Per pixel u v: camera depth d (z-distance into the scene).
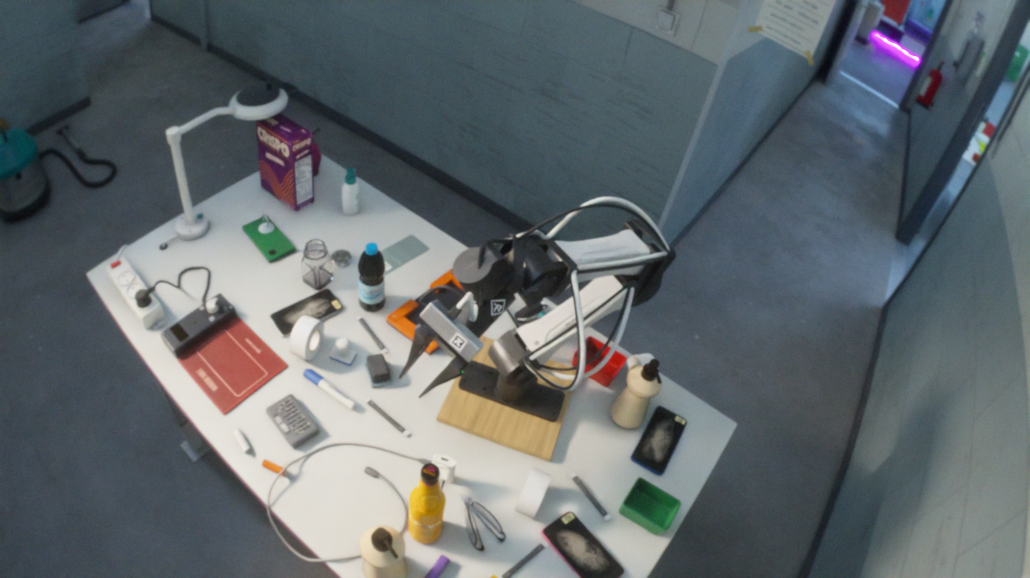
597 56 2.073
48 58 2.577
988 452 1.038
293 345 1.079
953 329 1.691
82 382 1.793
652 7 1.835
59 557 1.332
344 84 3.007
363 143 3.103
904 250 3.423
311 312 1.201
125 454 1.660
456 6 2.311
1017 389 1.038
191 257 1.254
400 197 2.827
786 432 2.228
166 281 1.117
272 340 1.144
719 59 1.799
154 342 1.075
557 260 0.902
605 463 1.086
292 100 3.330
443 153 2.837
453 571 0.894
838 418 2.320
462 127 2.672
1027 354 1.060
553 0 2.041
